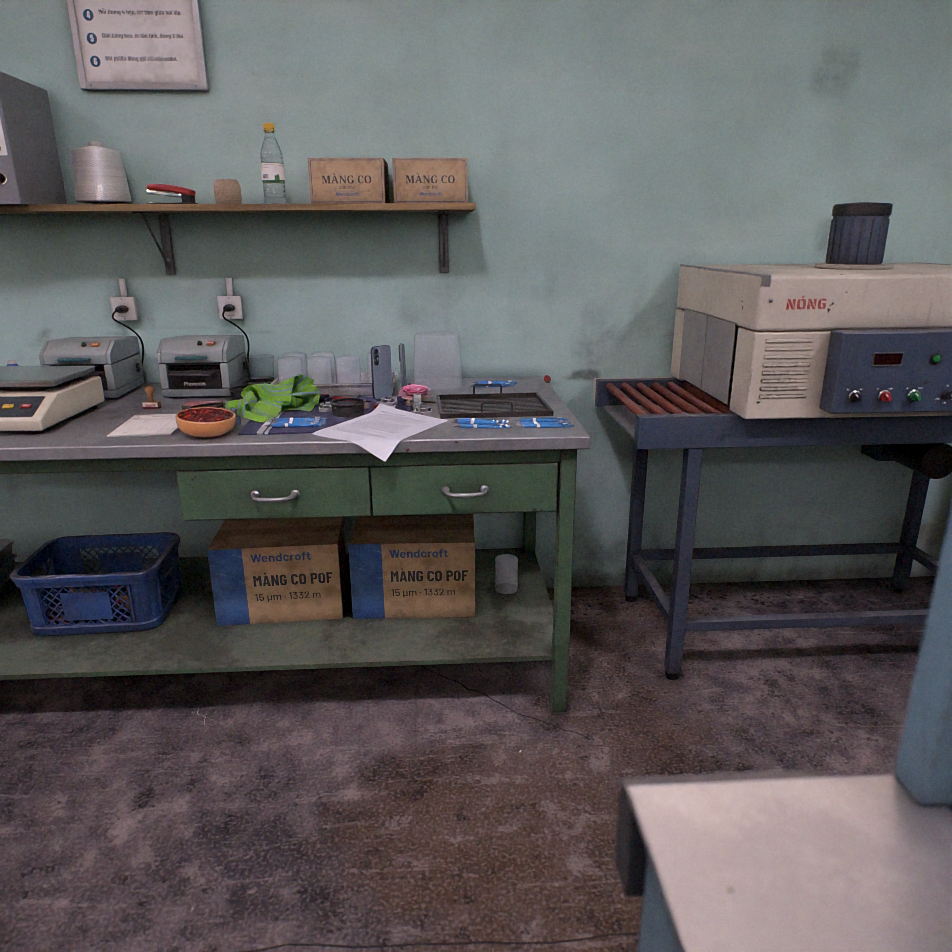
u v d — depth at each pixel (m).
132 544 2.260
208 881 1.488
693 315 2.183
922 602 2.588
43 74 2.091
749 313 1.806
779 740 1.891
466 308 2.368
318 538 2.094
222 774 1.783
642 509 2.489
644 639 2.363
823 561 2.739
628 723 1.959
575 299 2.378
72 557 2.253
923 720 0.732
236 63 2.109
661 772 1.781
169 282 2.291
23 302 2.286
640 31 2.140
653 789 0.767
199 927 1.389
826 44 2.178
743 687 2.111
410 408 1.988
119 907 1.432
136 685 2.137
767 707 2.022
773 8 2.140
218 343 2.123
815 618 2.112
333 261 2.298
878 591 2.669
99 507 2.514
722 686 2.117
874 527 2.705
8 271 2.255
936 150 2.292
